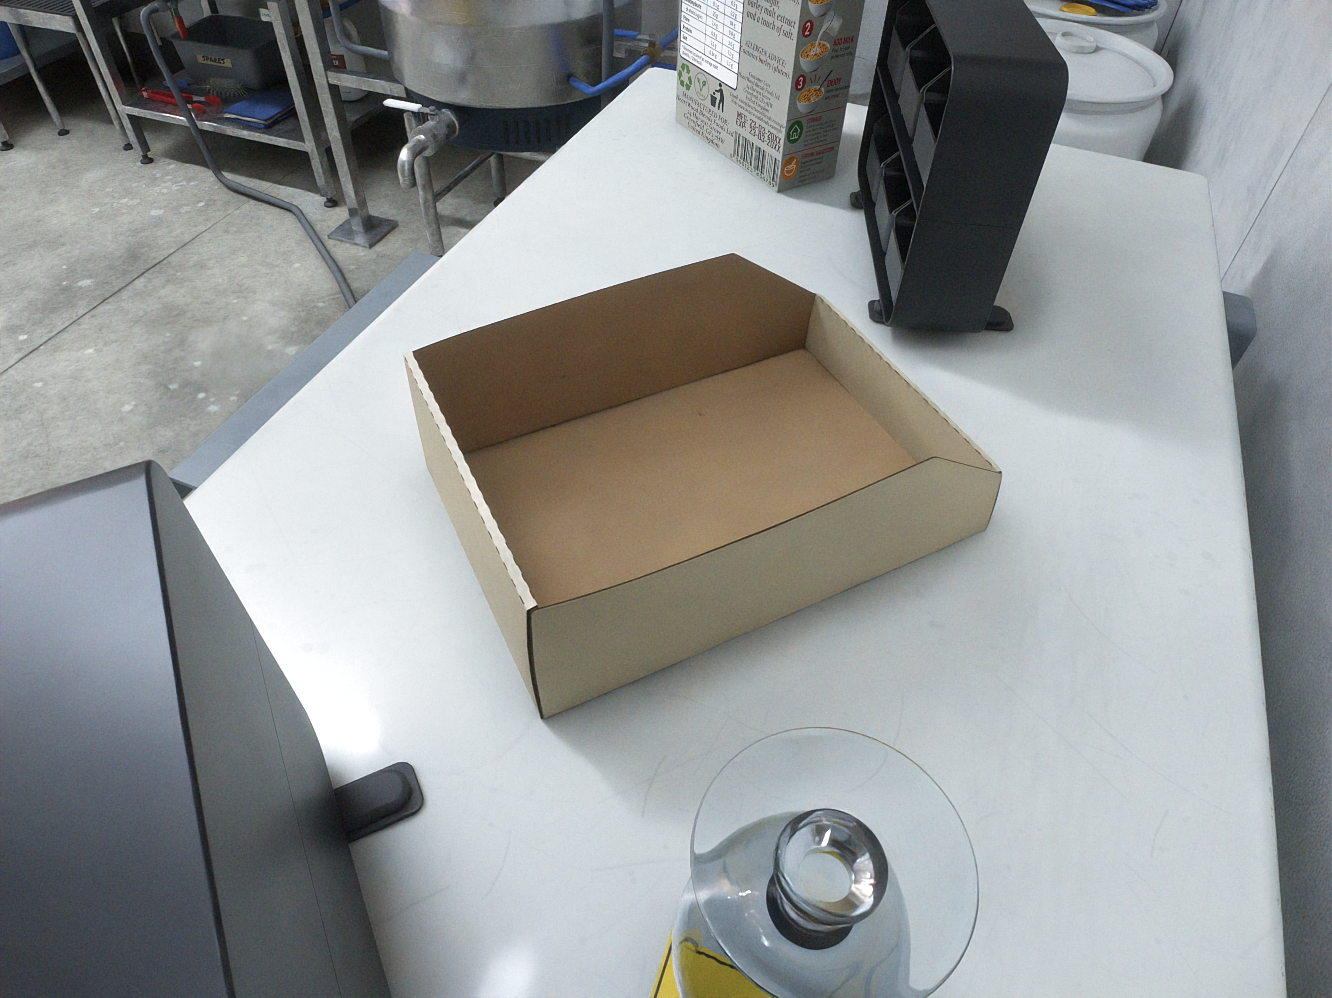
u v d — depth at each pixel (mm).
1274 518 713
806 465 555
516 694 439
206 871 176
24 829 180
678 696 441
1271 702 627
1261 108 1063
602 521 518
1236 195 1069
